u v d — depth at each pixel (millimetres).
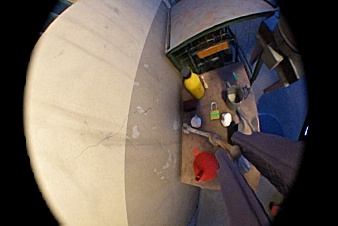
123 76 258
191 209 609
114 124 217
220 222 489
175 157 462
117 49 237
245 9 128
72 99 118
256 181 159
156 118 375
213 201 698
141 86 324
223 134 341
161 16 578
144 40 361
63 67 89
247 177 198
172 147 450
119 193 176
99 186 136
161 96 426
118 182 186
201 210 743
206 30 292
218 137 122
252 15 119
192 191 648
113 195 159
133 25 301
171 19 549
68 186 65
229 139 314
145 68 352
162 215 289
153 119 359
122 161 216
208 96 439
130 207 186
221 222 481
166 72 498
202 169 299
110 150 193
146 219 214
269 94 500
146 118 327
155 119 369
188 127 473
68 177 74
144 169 278
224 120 315
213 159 329
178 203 425
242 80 308
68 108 108
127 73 273
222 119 329
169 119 459
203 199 797
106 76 205
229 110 342
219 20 229
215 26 258
